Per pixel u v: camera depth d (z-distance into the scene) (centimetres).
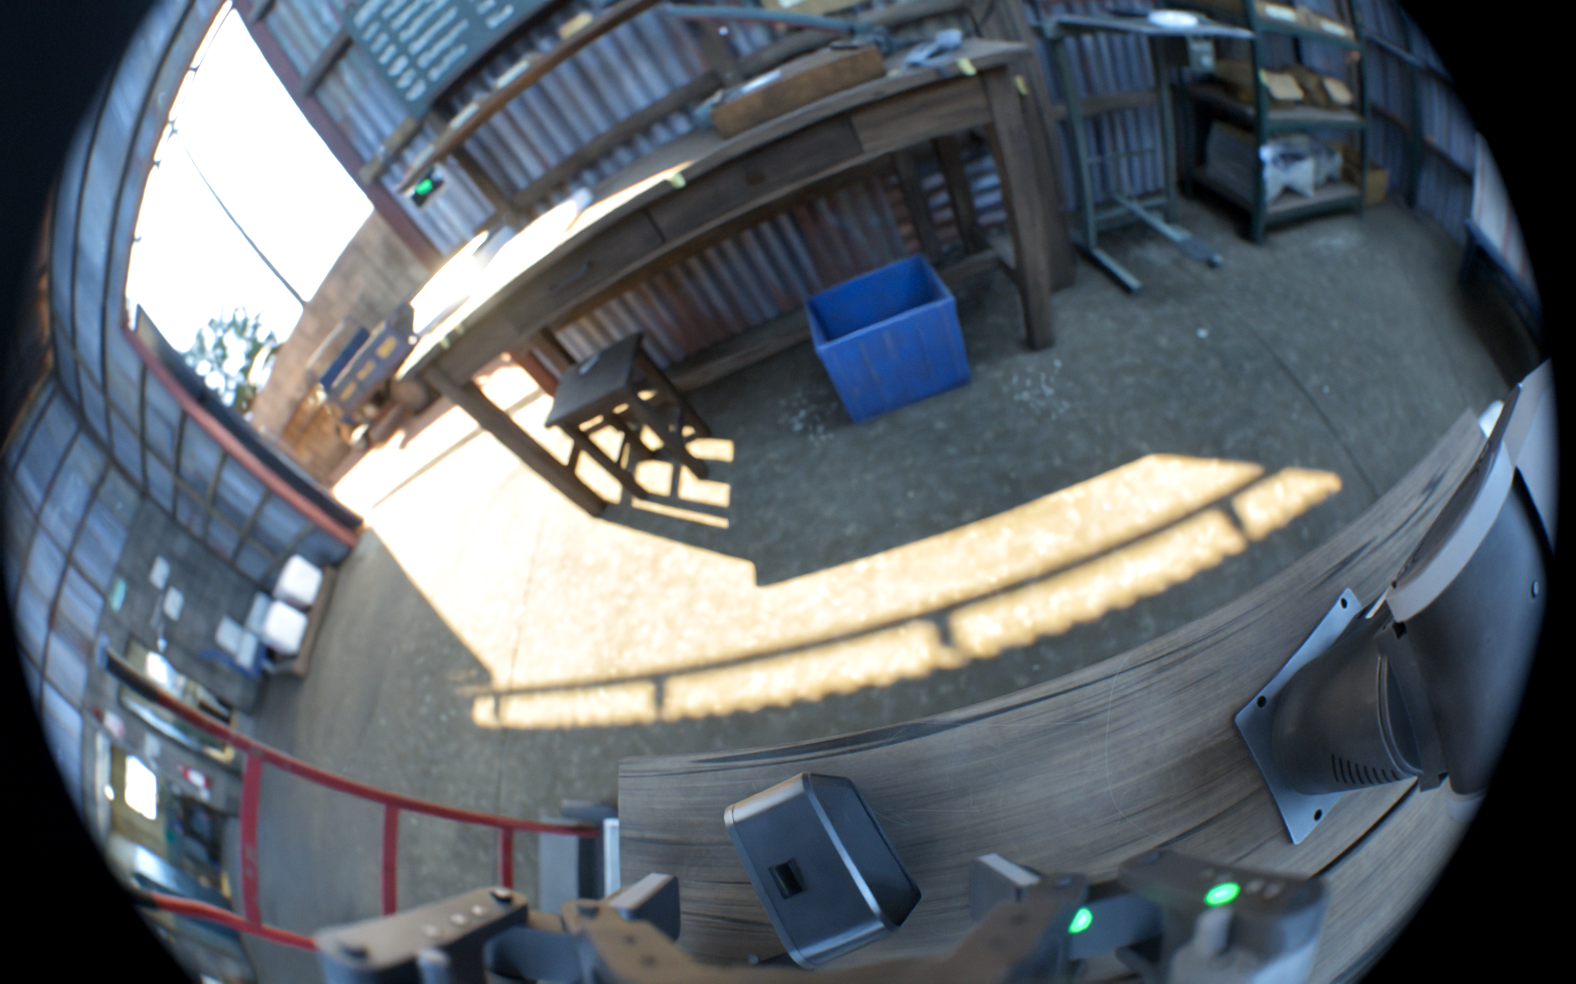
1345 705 6.0
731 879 17.4
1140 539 83.8
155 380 134.9
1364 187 64.3
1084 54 106.0
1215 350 95.7
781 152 83.3
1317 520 60.2
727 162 84.1
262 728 243.9
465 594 179.7
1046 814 14.1
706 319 193.1
